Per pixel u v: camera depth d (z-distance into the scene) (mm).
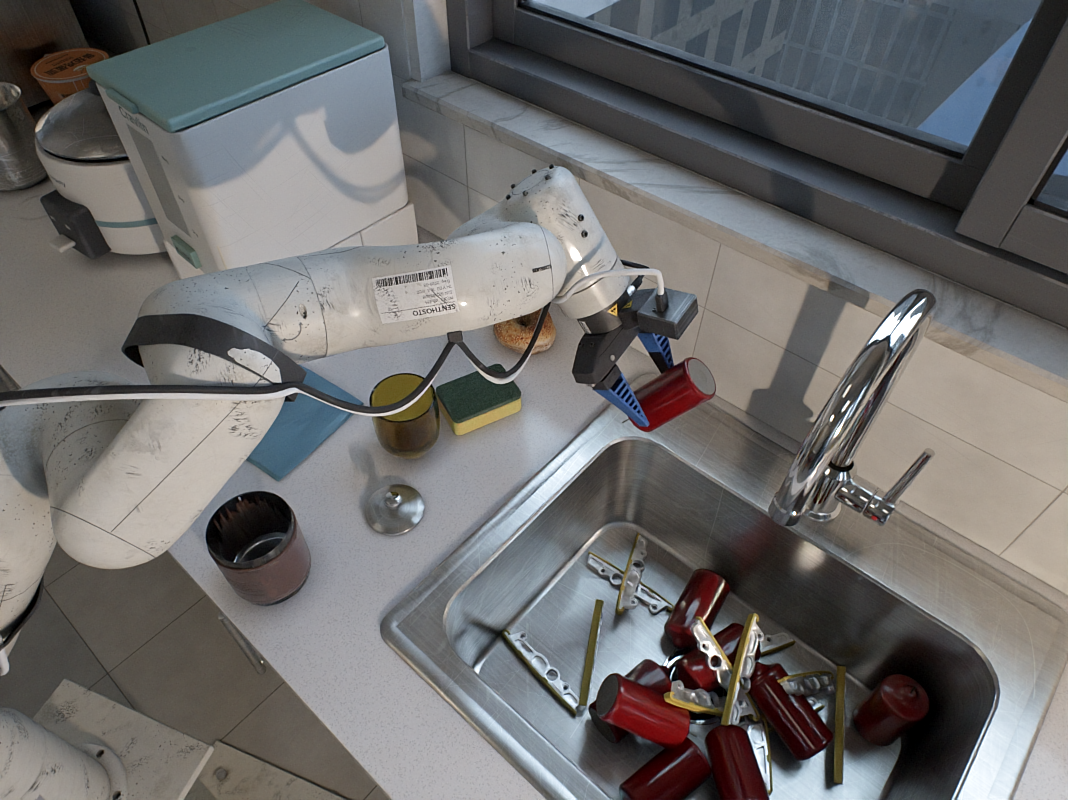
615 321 716
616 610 904
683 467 883
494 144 964
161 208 924
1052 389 632
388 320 572
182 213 872
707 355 919
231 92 782
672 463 893
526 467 874
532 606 936
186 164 785
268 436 901
